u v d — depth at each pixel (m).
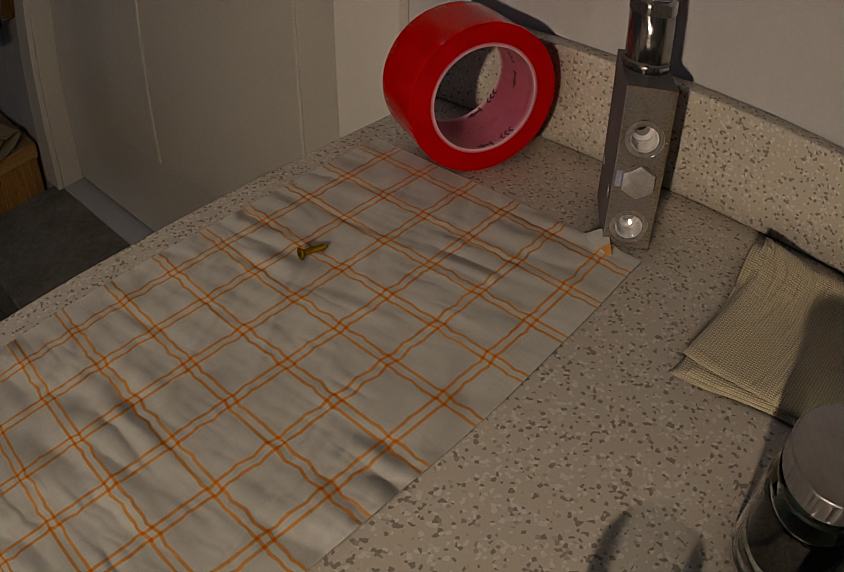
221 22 0.895
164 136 1.171
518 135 0.514
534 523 0.293
